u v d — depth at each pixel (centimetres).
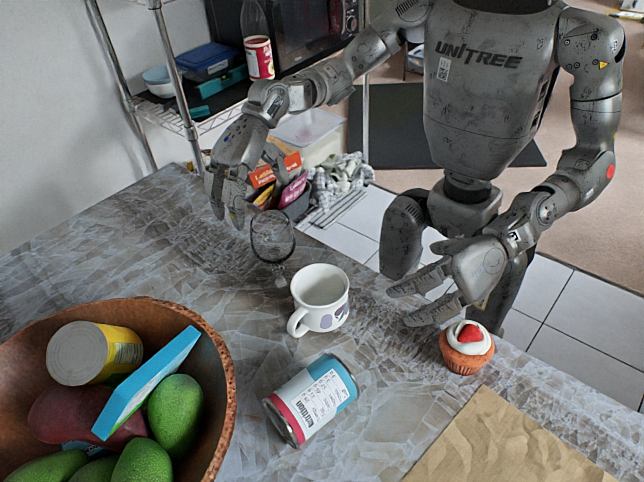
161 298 80.6
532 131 77.6
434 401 63.4
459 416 61.5
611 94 64.9
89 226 96.9
